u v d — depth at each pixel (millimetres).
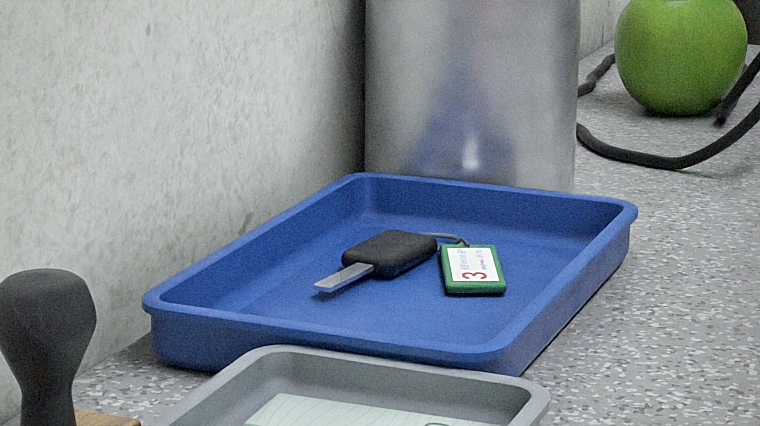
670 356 631
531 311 601
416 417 561
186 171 676
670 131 981
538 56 770
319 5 778
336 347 584
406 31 770
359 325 651
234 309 666
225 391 556
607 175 884
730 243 770
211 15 681
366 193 783
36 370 489
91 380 603
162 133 654
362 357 576
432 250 728
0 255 562
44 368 488
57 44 580
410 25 768
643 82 1004
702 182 872
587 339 648
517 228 761
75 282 491
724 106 986
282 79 750
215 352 602
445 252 724
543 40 770
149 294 615
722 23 991
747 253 755
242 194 725
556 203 752
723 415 578
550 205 753
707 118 1015
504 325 653
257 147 734
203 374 609
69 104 591
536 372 614
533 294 689
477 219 768
